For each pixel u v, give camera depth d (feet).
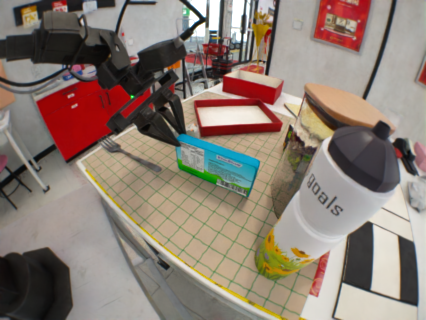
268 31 15.630
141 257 2.529
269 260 0.564
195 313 2.337
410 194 0.905
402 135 3.755
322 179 0.315
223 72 11.891
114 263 0.912
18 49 0.311
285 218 0.471
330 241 0.352
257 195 1.003
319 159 0.335
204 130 1.384
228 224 0.856
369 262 0.619
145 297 0.783
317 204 0.333
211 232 0.819
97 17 4.574
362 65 3.660
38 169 4.518
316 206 0.336
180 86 10.535
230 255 0.732
